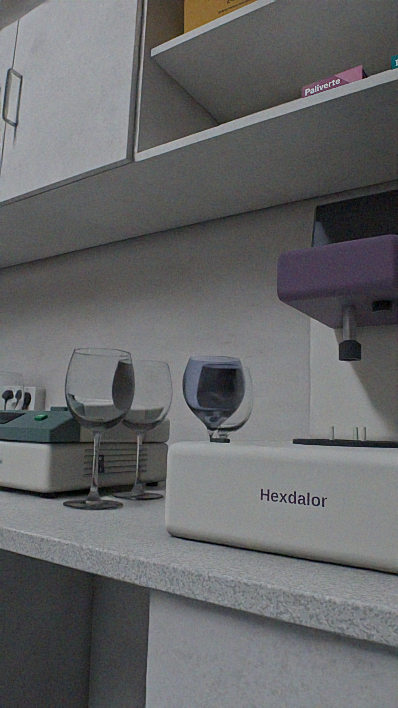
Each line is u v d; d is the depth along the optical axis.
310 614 0.359
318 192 1.067
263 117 0.825
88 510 0.683
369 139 0.863
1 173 1.183
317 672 0.365
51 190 1.100
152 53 1.017
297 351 1.072
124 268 1.378
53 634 1.123
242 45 0.979
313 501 0.451
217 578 0.403
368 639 0.336
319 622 0.355
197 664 0.419
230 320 1.172
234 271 1.185
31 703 1.061
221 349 1.175
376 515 0.421
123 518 0.634
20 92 1.190
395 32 0.926
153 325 1.295
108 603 1.202
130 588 1.173
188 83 1.098
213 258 1.222
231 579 0.397
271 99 1.142
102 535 0.530
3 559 1.029
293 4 0.875
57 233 1.350
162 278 1.300
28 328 1.565
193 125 1.144
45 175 1.089
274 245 1.137
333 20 0.907
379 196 0.835
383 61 1.004
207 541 0.511
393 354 0.732
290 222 1.123
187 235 1.275
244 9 0.904
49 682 1.105
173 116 1.080
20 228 1.322
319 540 0.444
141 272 1.342
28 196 1.136
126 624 1.165
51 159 1.085
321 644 0.367
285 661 0.379
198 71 1.059
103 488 0.930
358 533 0.426
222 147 0.909
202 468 0.518
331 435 0.610
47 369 1.491
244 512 0.486
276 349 1.099
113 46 1.029
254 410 1.108
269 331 1.114
